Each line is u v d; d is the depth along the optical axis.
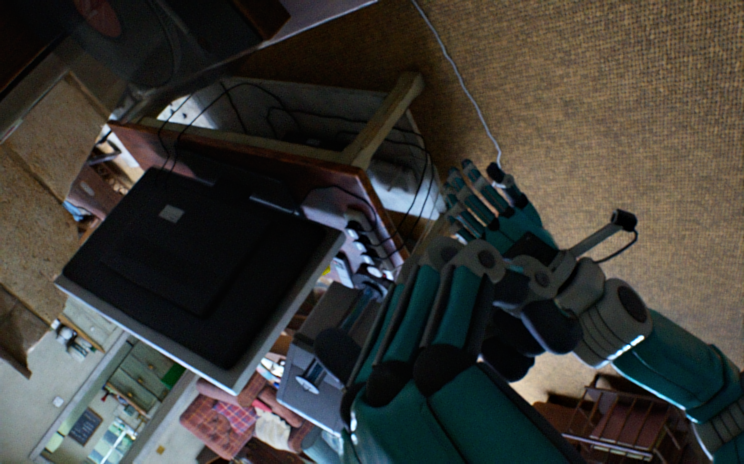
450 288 0.128
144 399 9.657
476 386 0.110
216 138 2.378
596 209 2.192
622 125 1.852
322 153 2.094
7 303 2.548
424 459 0.115
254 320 1.976
